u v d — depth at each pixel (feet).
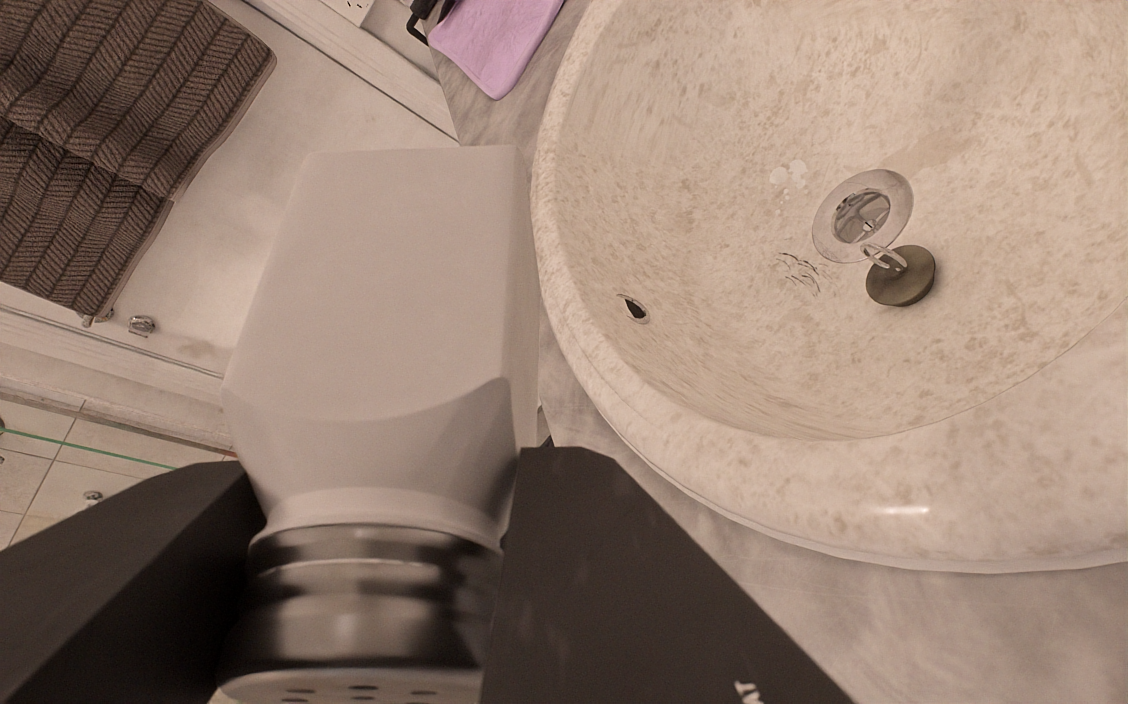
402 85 3.621
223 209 3.826
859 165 1.398
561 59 1.841
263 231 3.978
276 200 3.881
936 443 0.650
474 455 0.315
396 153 0.417
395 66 3.542
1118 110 0.939
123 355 4.194
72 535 0.273
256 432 0.309
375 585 0.272
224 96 3.212
